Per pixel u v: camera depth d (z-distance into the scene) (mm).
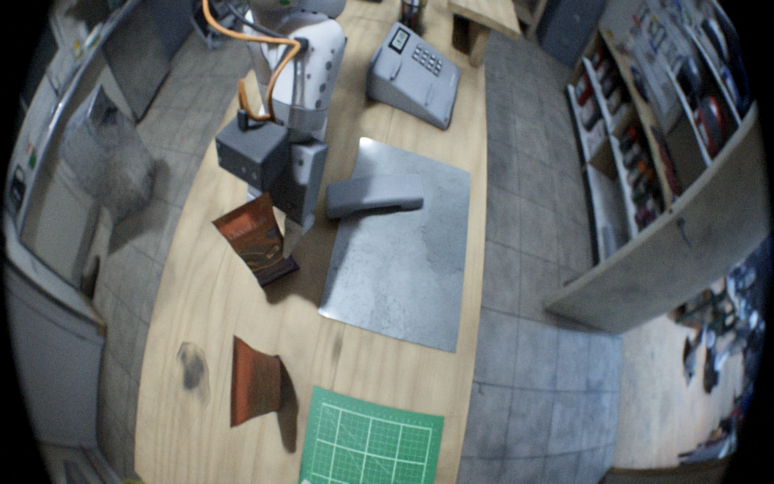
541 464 1166
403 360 436
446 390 426
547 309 1475
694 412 1204
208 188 493
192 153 1557
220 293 432
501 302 1461
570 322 1463
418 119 599
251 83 596
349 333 441
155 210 1391
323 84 271
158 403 340
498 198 1679
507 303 1463
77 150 691
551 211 1710
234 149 218
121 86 1215
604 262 977
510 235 1604
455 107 627
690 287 722
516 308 1459
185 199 1445
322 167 337
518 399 1291
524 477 1140
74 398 602
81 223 1042
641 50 1239
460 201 539
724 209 329
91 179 903
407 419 403
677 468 497
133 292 1194
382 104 603
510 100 2023
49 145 522
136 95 1438
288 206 325
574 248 1641
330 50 256
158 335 383
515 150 1839
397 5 768
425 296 471
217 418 361
